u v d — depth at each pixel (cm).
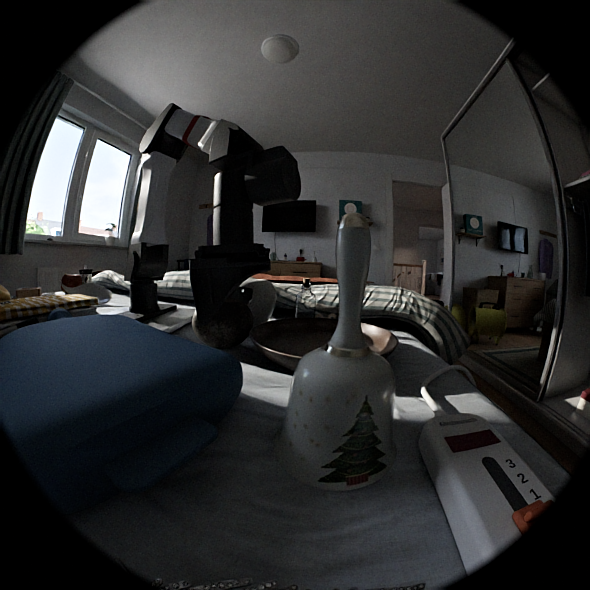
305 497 8.0
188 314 44.2
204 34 79.3
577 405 43.0
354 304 11.1
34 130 51.0
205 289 26.1
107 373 8.6
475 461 6.7
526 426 56.8
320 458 9.1
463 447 7.9
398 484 8.3
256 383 20.6
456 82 104.7
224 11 62.1
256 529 5.9
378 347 30.6
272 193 24.2
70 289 44.5
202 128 27.6
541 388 59.6
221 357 14.5
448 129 144.1
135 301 36.4
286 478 9.3
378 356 11.6
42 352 8.1
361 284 10.9
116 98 116.2
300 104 178.1
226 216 25.9
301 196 288.3
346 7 61.8
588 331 52.7
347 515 6.7
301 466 9.4
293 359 21.0
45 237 101.7
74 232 131.5
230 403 13.4
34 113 43.9
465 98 119.0
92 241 156.1
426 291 889.2
